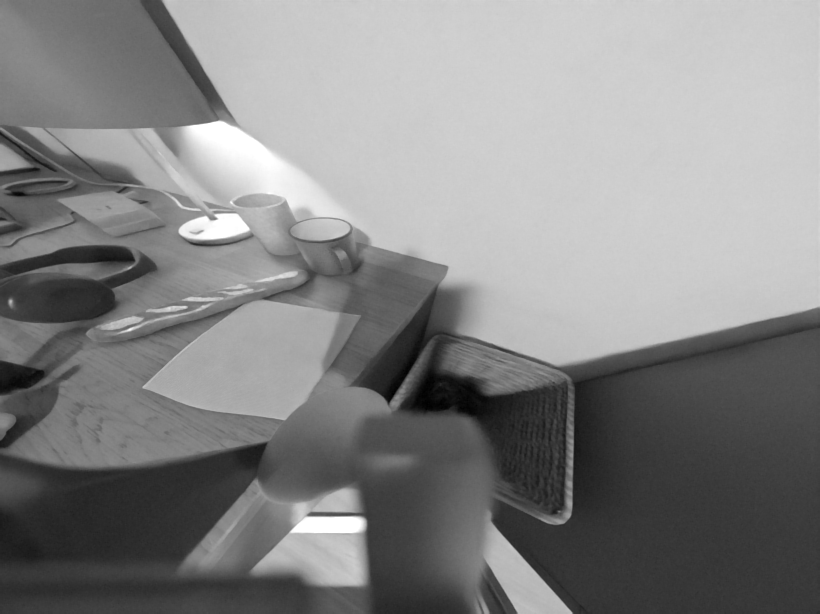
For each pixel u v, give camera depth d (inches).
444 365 28.11
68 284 9.18
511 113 7.78
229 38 9.18
